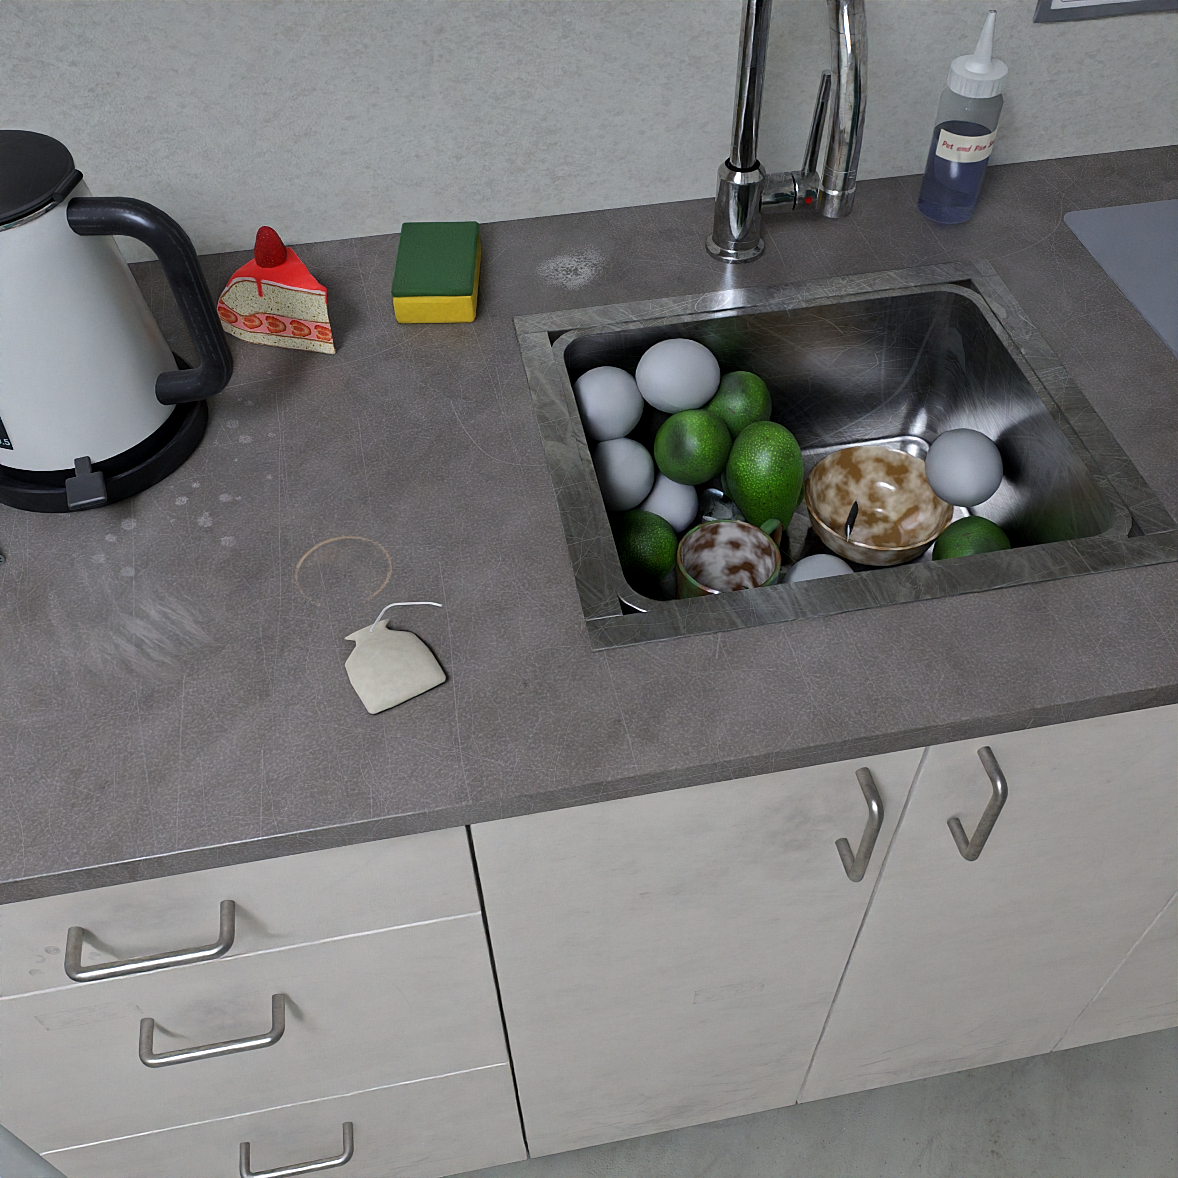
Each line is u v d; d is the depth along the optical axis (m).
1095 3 1.050
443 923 0.847
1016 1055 1.364
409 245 1.017
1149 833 0.962
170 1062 0.851
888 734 0.726
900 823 0.868
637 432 1.083
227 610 0.795
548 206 1.106
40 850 0.678
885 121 1.105
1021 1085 1.455
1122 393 0.932
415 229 1.033
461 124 1.030
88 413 0.819
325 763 0.715
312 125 1.006
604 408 0.967
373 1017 0.947
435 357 0.972
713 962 0.993
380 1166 1.232
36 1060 0.890
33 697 0.749
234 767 0.713
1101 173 1.148
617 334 0.995
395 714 0.738
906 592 0.795
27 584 0.813
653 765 0.711
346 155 1.032
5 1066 0.888
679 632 0.774
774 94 1.064
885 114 1.100
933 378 1.093
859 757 0.741
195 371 0.846
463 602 0.797
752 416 1.008
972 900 0.997
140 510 0.859
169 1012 0.872
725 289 1.029
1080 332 0.984
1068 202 1.114
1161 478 0.868
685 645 0.771
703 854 0.843
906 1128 1.424
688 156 1.094
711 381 0.984
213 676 0.759
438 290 0.975
